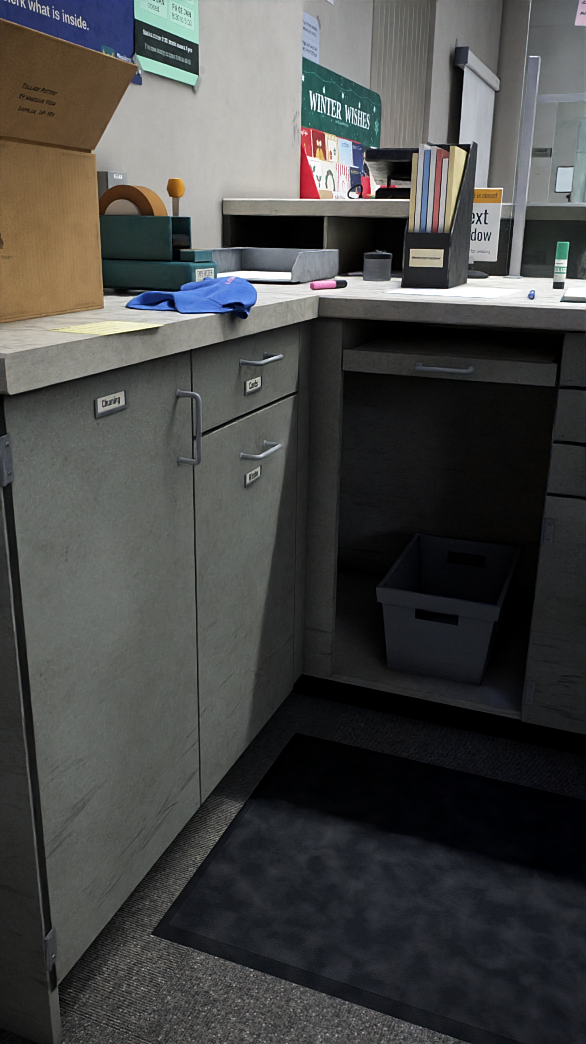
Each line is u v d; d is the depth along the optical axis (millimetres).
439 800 1620
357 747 1791
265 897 1379
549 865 1459
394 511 2348
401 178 2413
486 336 1878
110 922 1336
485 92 5525
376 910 1357
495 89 5757
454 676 1856
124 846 1233
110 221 1528
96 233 1247
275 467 1577
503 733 1832
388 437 2293
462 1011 1184
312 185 2739
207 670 1418
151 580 1204
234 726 1559
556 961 1268
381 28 3765
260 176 2468
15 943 1093
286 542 1683
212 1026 1166
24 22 1500
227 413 1359
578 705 1677
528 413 2140
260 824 1547
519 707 1765
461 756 1771
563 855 1483
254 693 1630
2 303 1073
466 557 2310
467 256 1990
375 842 1506
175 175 2038
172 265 1493
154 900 1381
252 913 1347
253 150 2404
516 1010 1187
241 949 1280
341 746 1783
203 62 2089
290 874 1429
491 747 1804
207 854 1484
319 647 1857
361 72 3549
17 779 1002
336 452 1710
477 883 1416
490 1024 1165
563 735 1783
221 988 1224
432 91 4621
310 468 1741
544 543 1608
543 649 1670
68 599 1023
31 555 947
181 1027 1164
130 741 1209
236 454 1411
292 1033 1158
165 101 1956
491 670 1911
